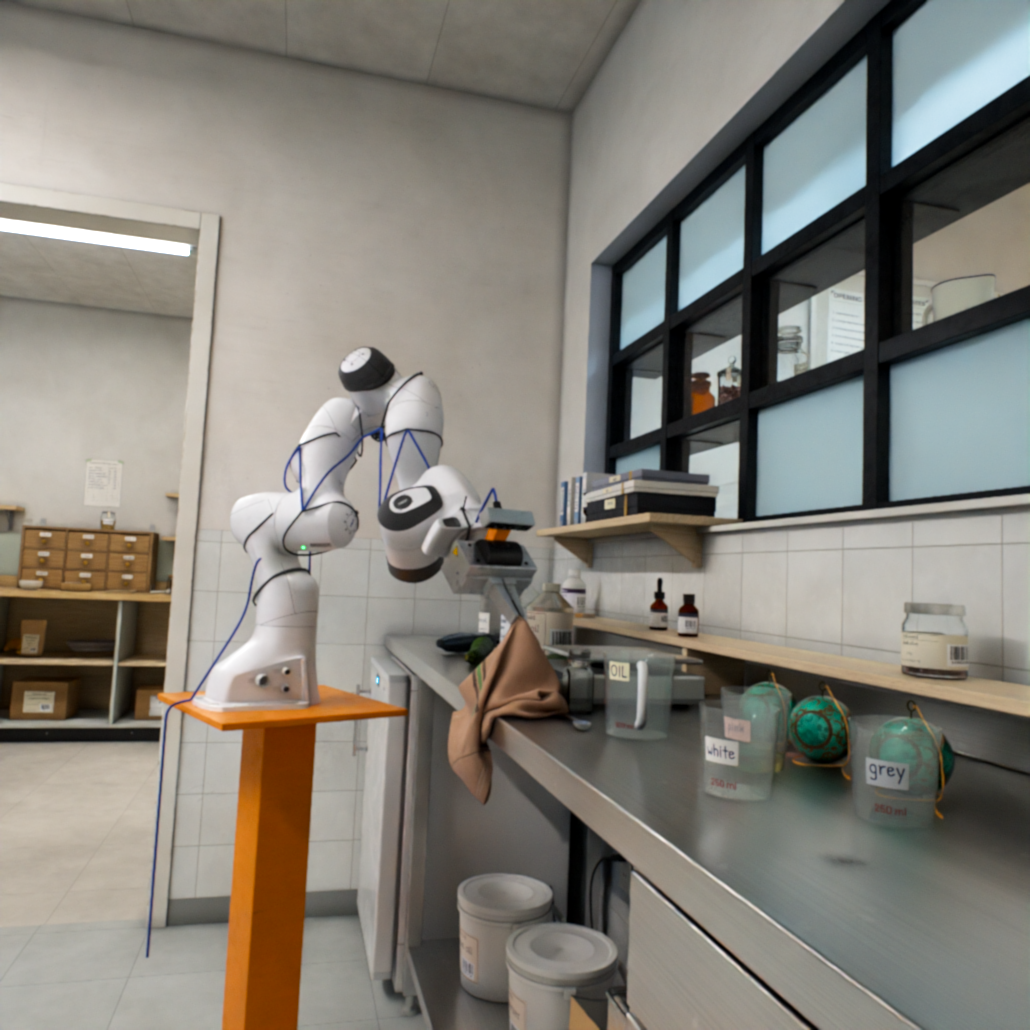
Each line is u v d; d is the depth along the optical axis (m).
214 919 2.381
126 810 3.418
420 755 1.977
